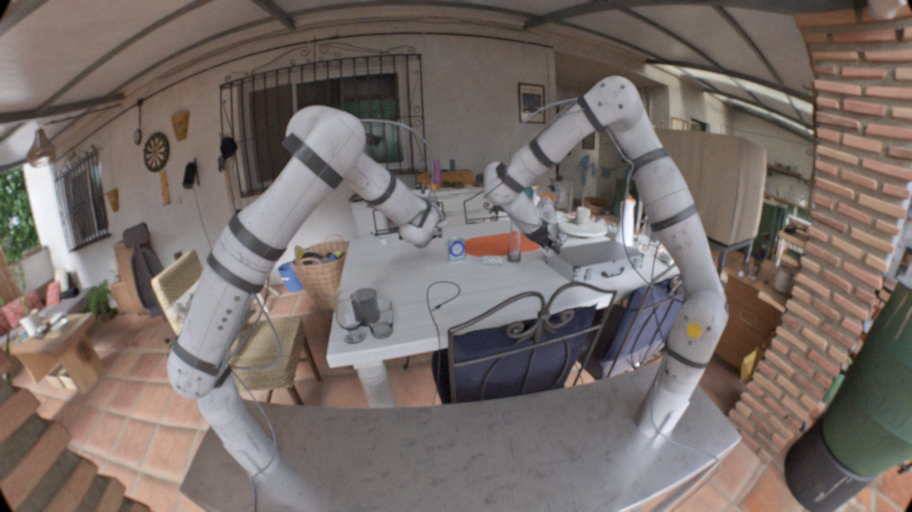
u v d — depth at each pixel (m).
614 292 0.685
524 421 0.553
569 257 1.080
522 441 0.505
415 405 1.403
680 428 0.444
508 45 2.616
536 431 0.524
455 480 0.431
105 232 1.825
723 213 1.422
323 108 0.334
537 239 0.769
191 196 2.186
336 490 0.392
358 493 0.394
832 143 0.325
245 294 0.317
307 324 2.115
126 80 1.071
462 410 0.594
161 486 0.534
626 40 2.419
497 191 0.609
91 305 1.419
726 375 1.229
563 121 0.485
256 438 0.385
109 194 1.574
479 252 1.340
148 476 0.531
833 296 0.397
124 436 0.643
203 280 0.287
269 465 0.399
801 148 2.500
